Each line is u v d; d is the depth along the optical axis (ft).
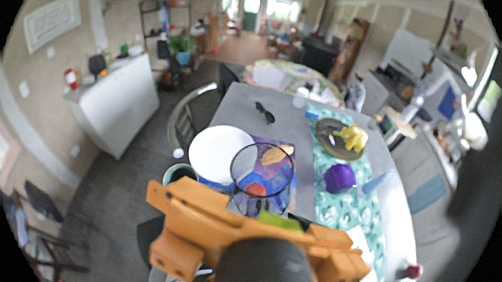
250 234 0.235
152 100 5.428
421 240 1.679
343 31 12.082
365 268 0.166
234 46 13.849
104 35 2.984
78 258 1.193
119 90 3.509
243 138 1.721
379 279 0.648
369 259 0.845
